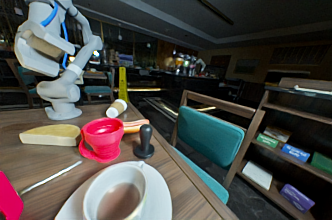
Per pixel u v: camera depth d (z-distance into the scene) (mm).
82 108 532
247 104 4523
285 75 6261
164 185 210
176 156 308
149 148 311
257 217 814
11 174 212
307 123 946
